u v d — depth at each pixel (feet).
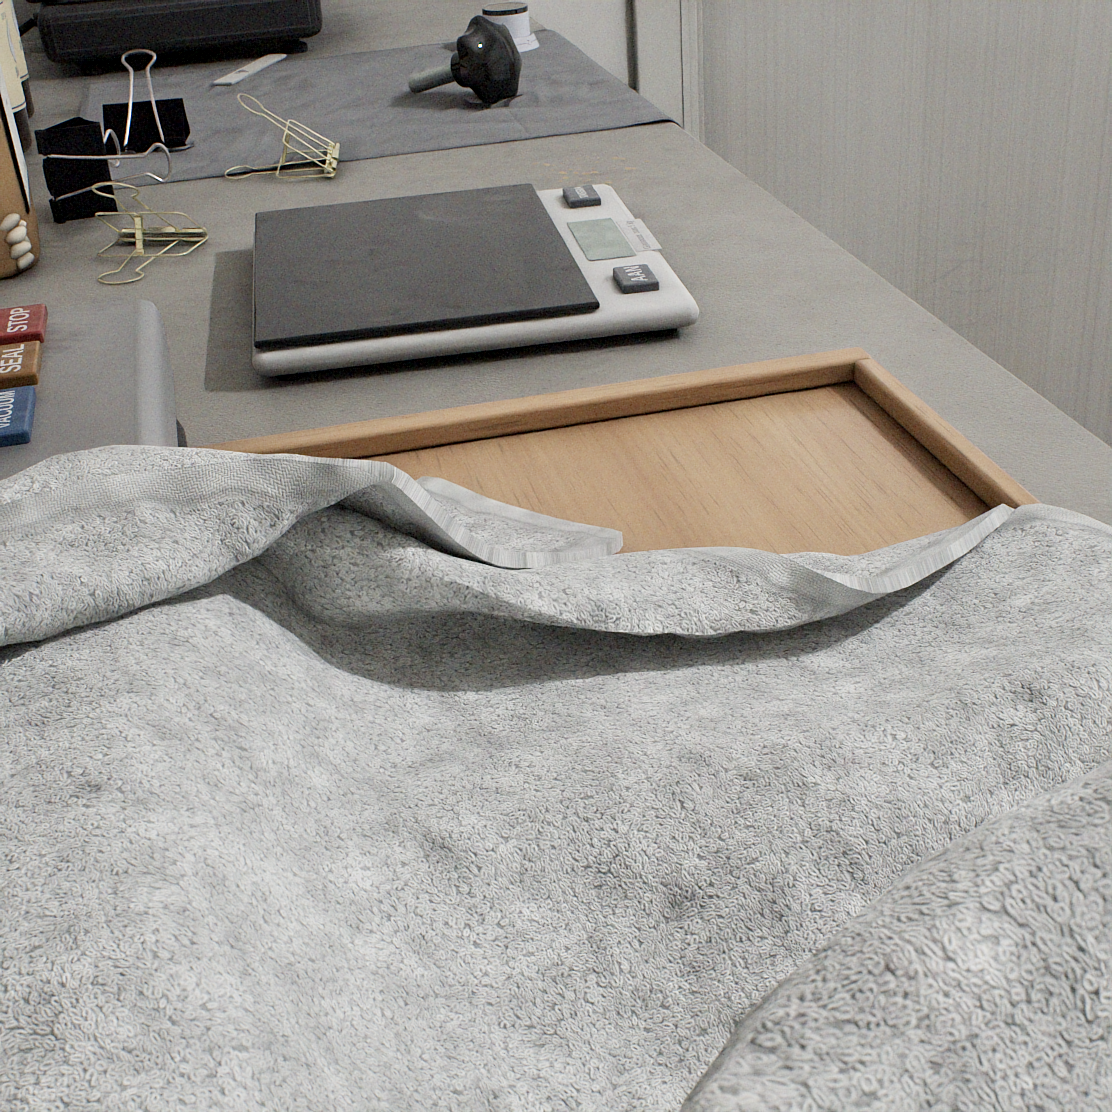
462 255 2.417
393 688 1.273
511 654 1.332
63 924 0.855
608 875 1.070
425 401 2.104
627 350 2.220
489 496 1.628
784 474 1.631
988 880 0.544
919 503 1.556
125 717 1.031
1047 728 1.155
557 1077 0.974
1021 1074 0.502
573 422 1.766
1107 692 1.171
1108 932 0.535
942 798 1.115
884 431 1.707
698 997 1.024
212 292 2.554
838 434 1.708
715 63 5.779
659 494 1.608
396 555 1.254
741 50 5.784
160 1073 0.788
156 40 4.119
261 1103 0.802
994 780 1.134
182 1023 0.813
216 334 2.381
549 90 3.658
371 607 1.282
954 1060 0.496
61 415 1.528
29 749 1.003
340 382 2.182
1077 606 1.297
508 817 1.093
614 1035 1.005
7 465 1.433
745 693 1.247
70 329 1.743
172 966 0.835
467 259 2.398
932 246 6.365
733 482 1.622
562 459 1.695
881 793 1.104
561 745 1.166
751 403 1.794
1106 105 6.290
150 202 3.050
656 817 1.095
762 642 1.323
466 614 1.347
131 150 3.365
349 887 1.030
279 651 1.218
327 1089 0.853
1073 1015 0.518
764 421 1.749
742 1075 0.483
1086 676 1.180
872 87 5.987
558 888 1.064
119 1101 0.772
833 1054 0.486
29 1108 0.765
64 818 0.936
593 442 1.729
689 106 5.510
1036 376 6.787
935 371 2.086
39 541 1.156
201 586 1.222
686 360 2.174
